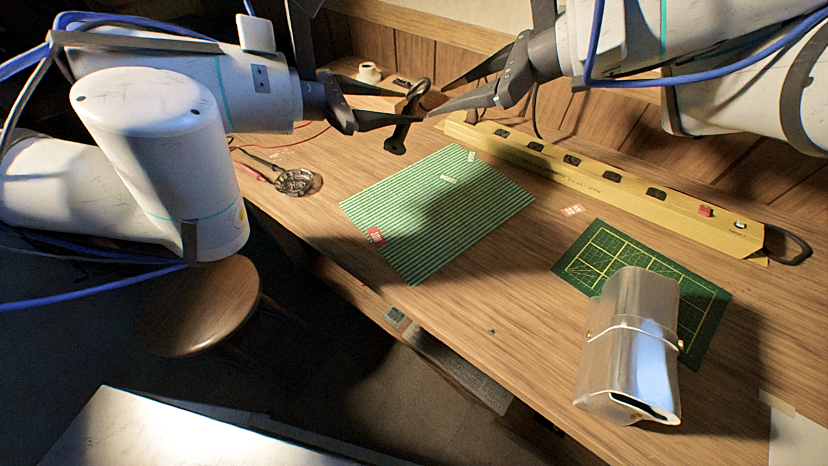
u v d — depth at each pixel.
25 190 0.279
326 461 0.483
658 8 0.238
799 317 0.455
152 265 1.572
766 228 0.559
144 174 0.260
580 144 0.714
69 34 0.249
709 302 0.467
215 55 0.307
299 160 0.682
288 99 0.344
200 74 0.300
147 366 1.270
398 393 1.205
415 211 0.583
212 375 1.247
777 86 0.235
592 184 0.590
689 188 0.623
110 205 0.309
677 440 0.362
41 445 1.104
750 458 0.351
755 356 0.421
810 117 0.219
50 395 1.204
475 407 1.174
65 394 1.206
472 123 0.695
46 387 1.222
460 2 0.693
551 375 0.406
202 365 1.271
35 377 1.245
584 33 0.254
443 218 0.572
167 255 1.610
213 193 0.309
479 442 1.106
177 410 0.527
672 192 0.558
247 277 0.819
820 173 0.520
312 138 0.731
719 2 0.222
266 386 1.222
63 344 1.326
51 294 1.473
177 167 0.264
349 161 0.679
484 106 0.347
